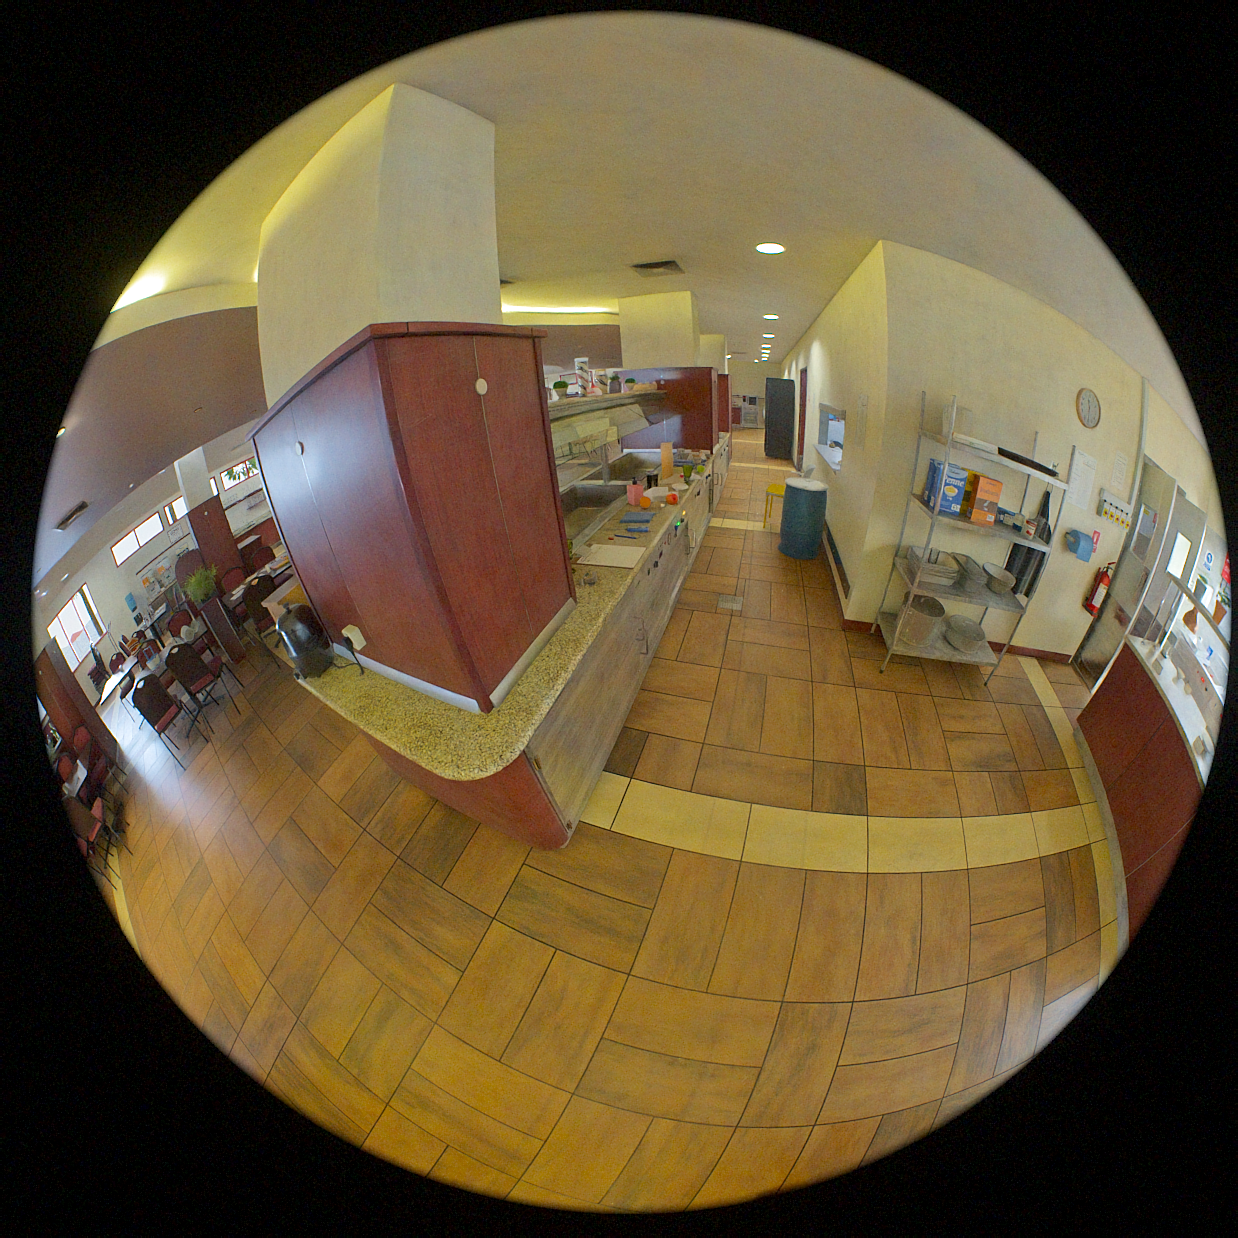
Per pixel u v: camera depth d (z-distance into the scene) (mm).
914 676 2039
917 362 1373
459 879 1257
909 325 1261
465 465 763
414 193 343
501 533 941
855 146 325
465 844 1412
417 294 521
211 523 2581
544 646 1207
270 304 462
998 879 804
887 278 1140
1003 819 1043
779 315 3614
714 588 3146
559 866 1346
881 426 1726
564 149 565
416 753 850
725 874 1266
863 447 2137
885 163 348
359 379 493
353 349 438
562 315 3373
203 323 393
